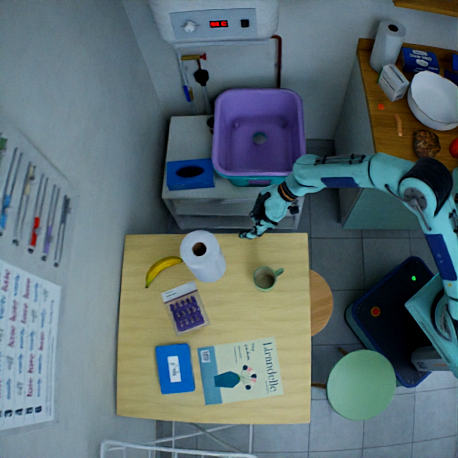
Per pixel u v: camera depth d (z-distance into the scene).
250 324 1.388
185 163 1.817
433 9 1.045
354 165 0.865
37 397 0.810
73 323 1.081
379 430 1.862
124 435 1.427
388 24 1.307
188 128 1.965
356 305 1.843
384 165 0.794
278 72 1.714
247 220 2.234
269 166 1.831
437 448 1.782
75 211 1.075
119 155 1.469
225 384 1.323
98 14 1.147
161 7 1.038
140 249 1.506
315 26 1.471
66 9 0.927
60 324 0.968
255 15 1.062
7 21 0.672
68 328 1.047
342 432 1.881
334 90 1.881
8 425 0.671
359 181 0.865
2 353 0.695
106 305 1.346
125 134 1.525
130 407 1.319
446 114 1.408
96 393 1.204
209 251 1.243
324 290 1.692
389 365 1.563
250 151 1.863
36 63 0.827
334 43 1.558
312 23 1.456
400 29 1.297
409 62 1.453
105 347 1.316
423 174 0.714
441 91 1.437
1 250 0.718
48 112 0.918
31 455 0.760
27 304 0.812
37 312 0.854
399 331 1.780
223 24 1.103
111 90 1.343
